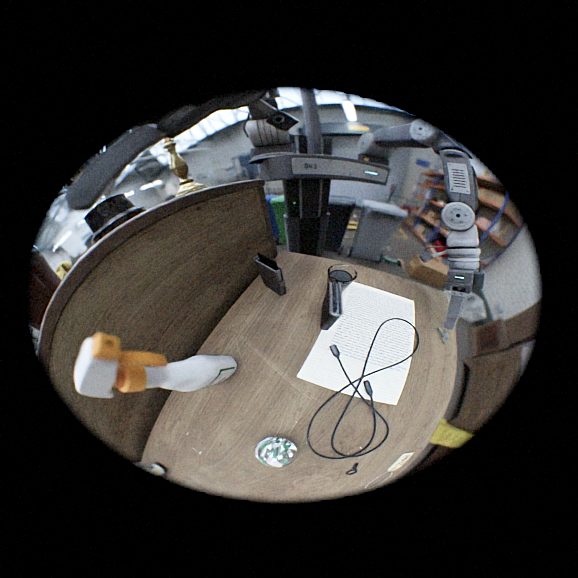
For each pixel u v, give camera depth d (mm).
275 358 208
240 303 293
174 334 184
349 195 3070
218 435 108
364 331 220
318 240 709
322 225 609
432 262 1080
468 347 577
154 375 72
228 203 176
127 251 85
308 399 156
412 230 2265
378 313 239
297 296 290
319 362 195
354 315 244
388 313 235
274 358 209
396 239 1918
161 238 116
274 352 216
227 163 2851
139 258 101
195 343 239
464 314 814
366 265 1483
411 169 1262
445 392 94
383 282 291
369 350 193
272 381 182
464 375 417
